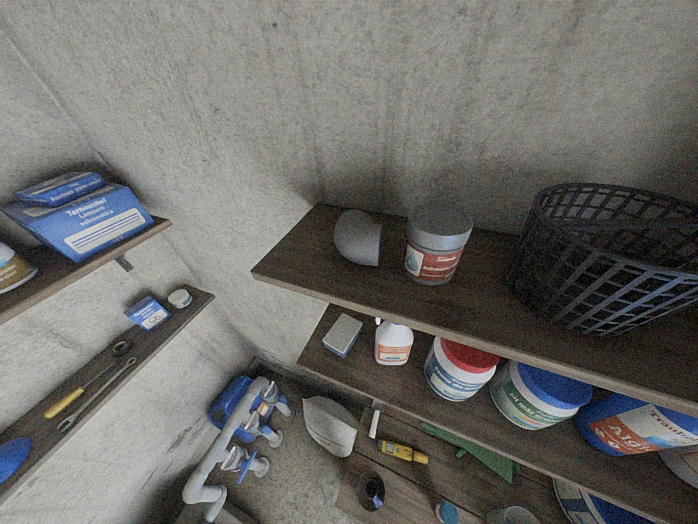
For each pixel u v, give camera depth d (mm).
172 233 874
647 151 265
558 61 247
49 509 795
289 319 997
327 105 363
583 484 404
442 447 769
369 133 367
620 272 283
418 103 317
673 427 325
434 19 261
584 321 253
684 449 393
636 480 405
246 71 376
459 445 751
